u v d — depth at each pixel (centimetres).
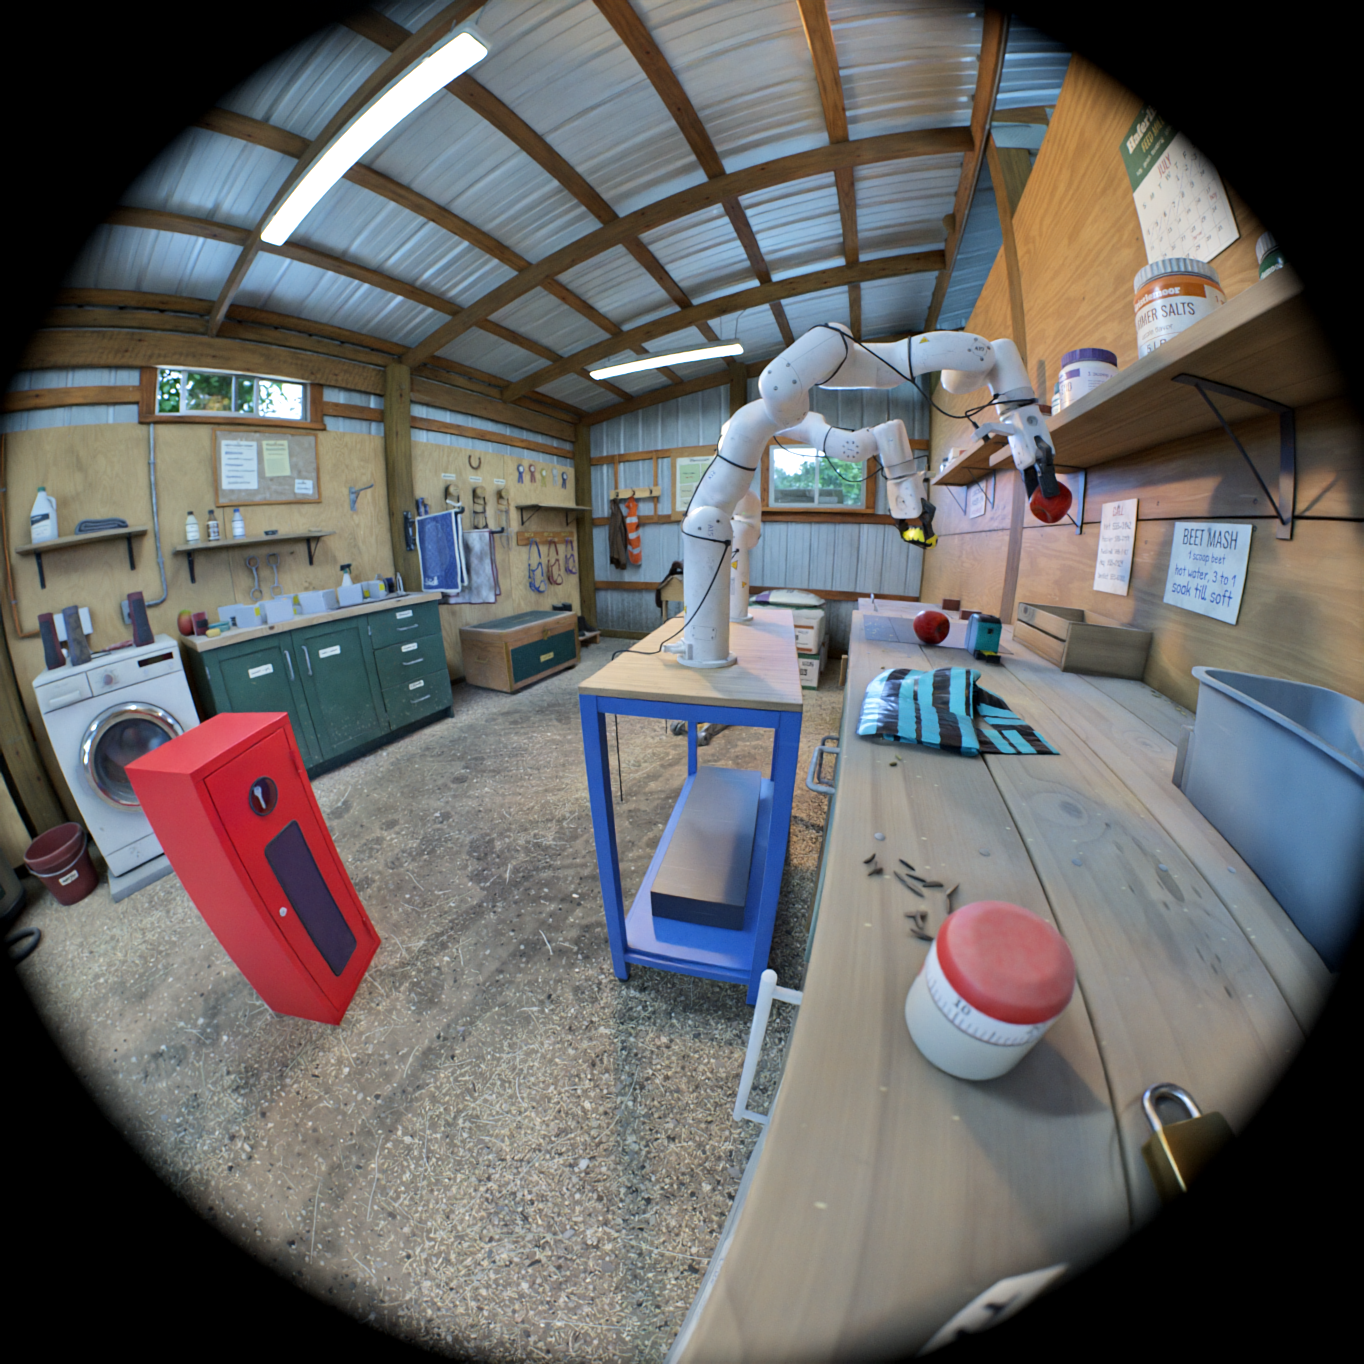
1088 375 51.4
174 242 66.4
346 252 128.9
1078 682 59.6
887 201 147.4
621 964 94.3
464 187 116.2
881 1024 15.1
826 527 371.8
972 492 186.6
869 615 119.4
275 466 175.6
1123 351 55.0
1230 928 13.0
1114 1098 8.5
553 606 425.7
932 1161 8.9
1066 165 47.2
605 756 77.9
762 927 79.7
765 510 380.9
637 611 475.2
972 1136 9.4
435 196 116.0
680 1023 86.2
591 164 120.4
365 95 50.3
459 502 302.4
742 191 132.2
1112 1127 7.3
